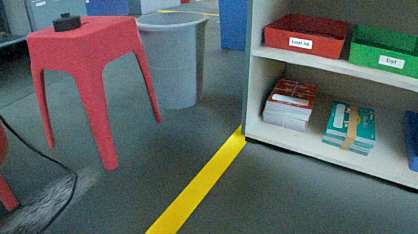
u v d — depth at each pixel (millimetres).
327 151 890
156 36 1055
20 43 2536
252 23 779
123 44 868
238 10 1822
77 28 794
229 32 1951
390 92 1093
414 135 951
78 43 708
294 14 1061
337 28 998
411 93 1042
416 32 920
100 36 765
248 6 755
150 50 1108
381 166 813
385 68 693
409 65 650
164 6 3778
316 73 1241
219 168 915
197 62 1183
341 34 1000
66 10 2205
